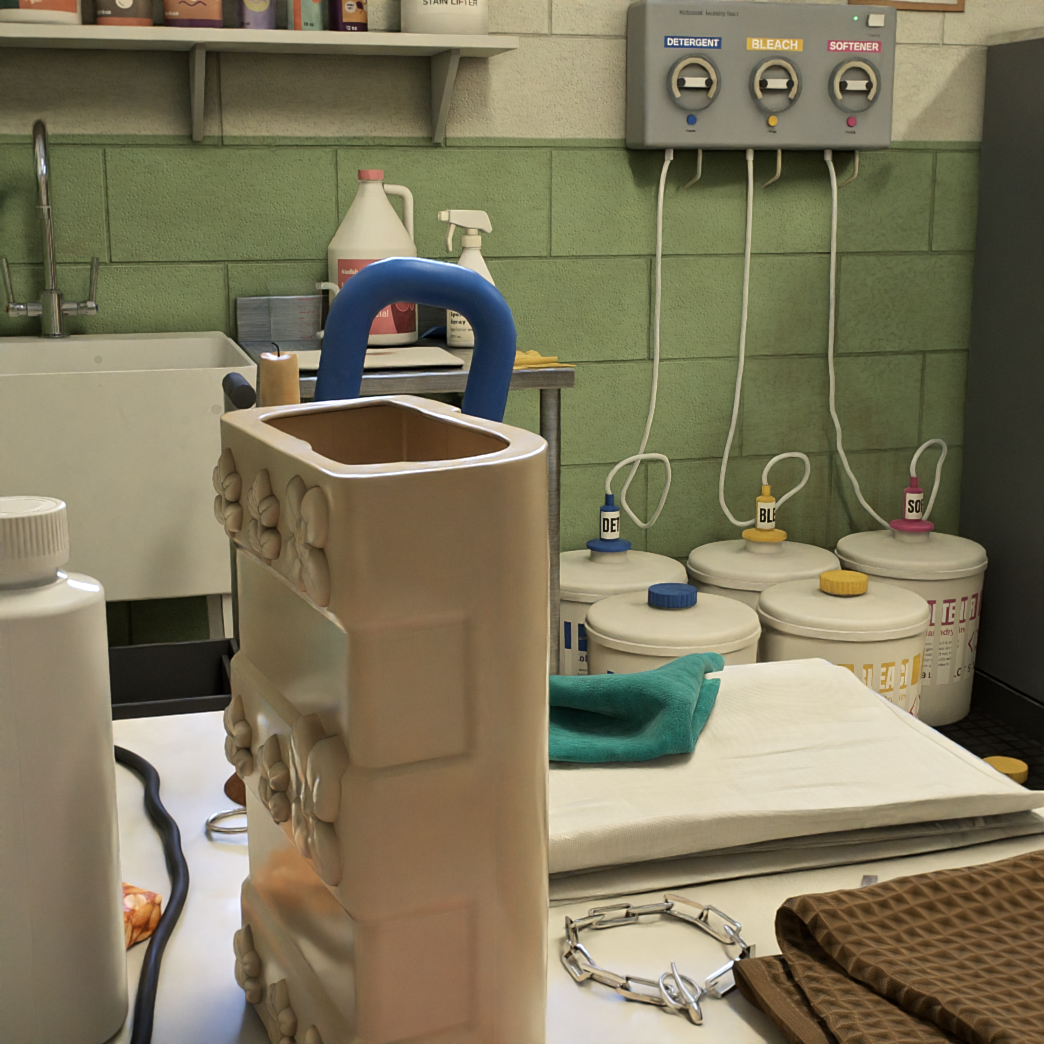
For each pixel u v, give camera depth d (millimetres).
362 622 376
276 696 443
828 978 487
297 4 2563
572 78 2852
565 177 2886
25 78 2601
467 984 410
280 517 414
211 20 2544
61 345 2589
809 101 2867
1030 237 2923
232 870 597
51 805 448
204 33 2473
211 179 2715
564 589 2763
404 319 2684
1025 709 3027
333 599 379
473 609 388
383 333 2667
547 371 2366
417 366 2366
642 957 529
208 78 2680
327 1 2707
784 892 578
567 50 2839
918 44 3022
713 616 2521
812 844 610
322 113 2744
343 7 2608
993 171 3028
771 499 2916
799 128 2872
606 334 2970
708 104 2815
